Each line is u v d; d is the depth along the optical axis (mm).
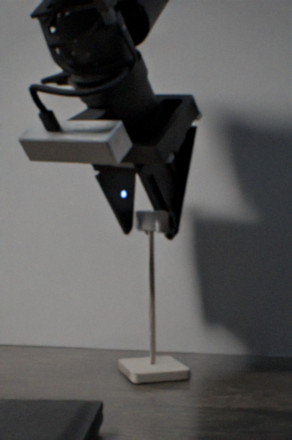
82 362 744
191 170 756
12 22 781
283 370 698
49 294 816
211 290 769
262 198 742
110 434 513
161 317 787
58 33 551
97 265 797
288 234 741
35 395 617
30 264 816
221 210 754
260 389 630
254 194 743
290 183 732
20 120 795
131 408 578
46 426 454
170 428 526
